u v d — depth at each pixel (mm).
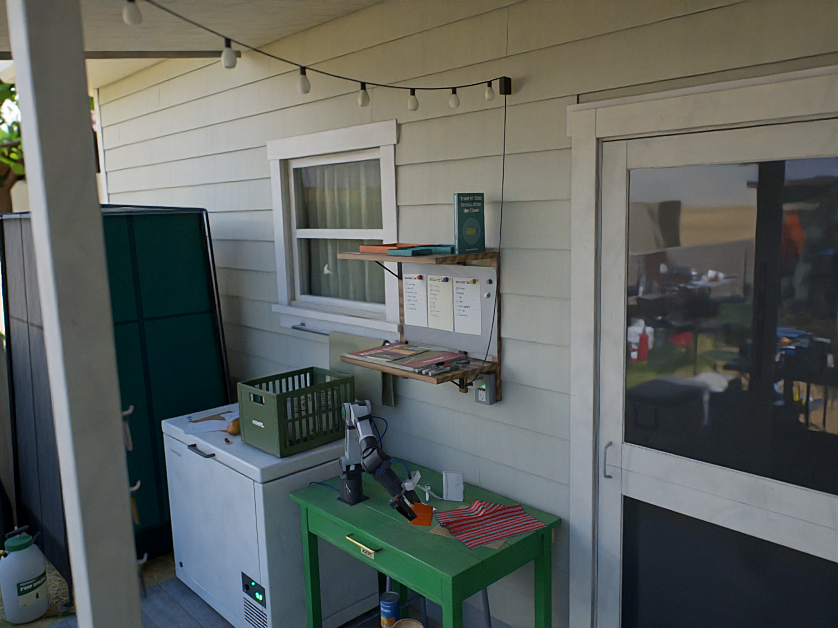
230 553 2972
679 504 2112
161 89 4426
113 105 5051
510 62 2382
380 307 3127
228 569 3008
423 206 2791
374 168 3217
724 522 2013
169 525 3664
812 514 1831
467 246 2462
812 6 1690
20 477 3942
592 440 2296
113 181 5234
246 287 3931
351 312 3241
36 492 3700
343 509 2538
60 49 1125
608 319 2212
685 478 2086
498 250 2530
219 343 3803
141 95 4666
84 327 1191
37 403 3528
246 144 3726
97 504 1234
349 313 3253
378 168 3214
